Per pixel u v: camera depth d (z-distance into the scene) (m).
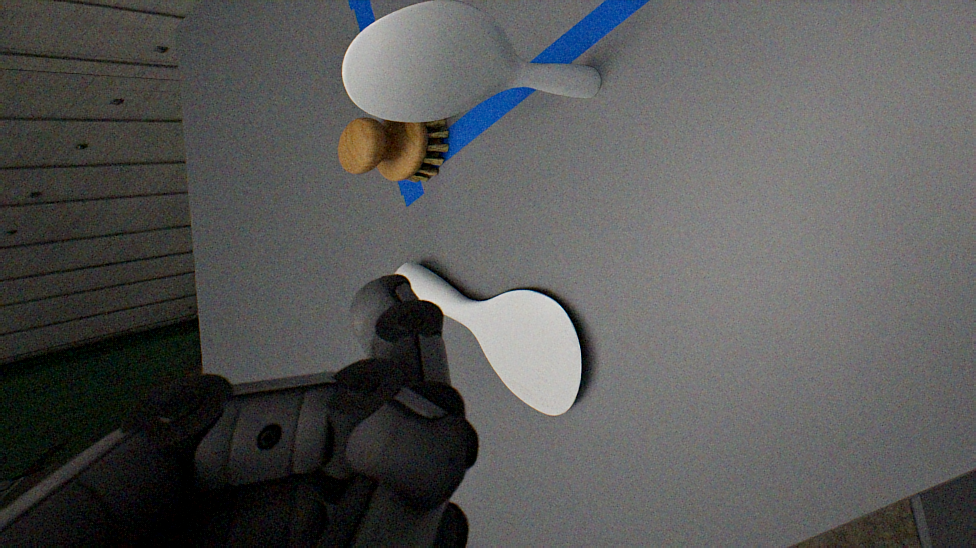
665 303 0.406
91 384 1.700
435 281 0.491
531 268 0.466
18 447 1.781
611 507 0.393
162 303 1.612
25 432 1.724
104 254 1.314
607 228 0.441
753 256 0.383
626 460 0.395
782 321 0.366
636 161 0.441
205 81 0.787
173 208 1.312
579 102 0.479
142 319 1.639
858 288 0.349
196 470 0.094
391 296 0.144
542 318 0.446
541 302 0.447
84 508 0.081
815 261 0.364
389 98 0.319
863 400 0.335
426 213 0.535
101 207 1.175
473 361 0.474
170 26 0.925
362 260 0.563
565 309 0.443
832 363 0.347
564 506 0.409
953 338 0.321
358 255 0.567
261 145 0.689
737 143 0.405
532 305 0.451
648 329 0.407
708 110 0.421
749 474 0.356
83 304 1.428
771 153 0.392
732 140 0.407
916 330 0.330
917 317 0.331
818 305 0.358
